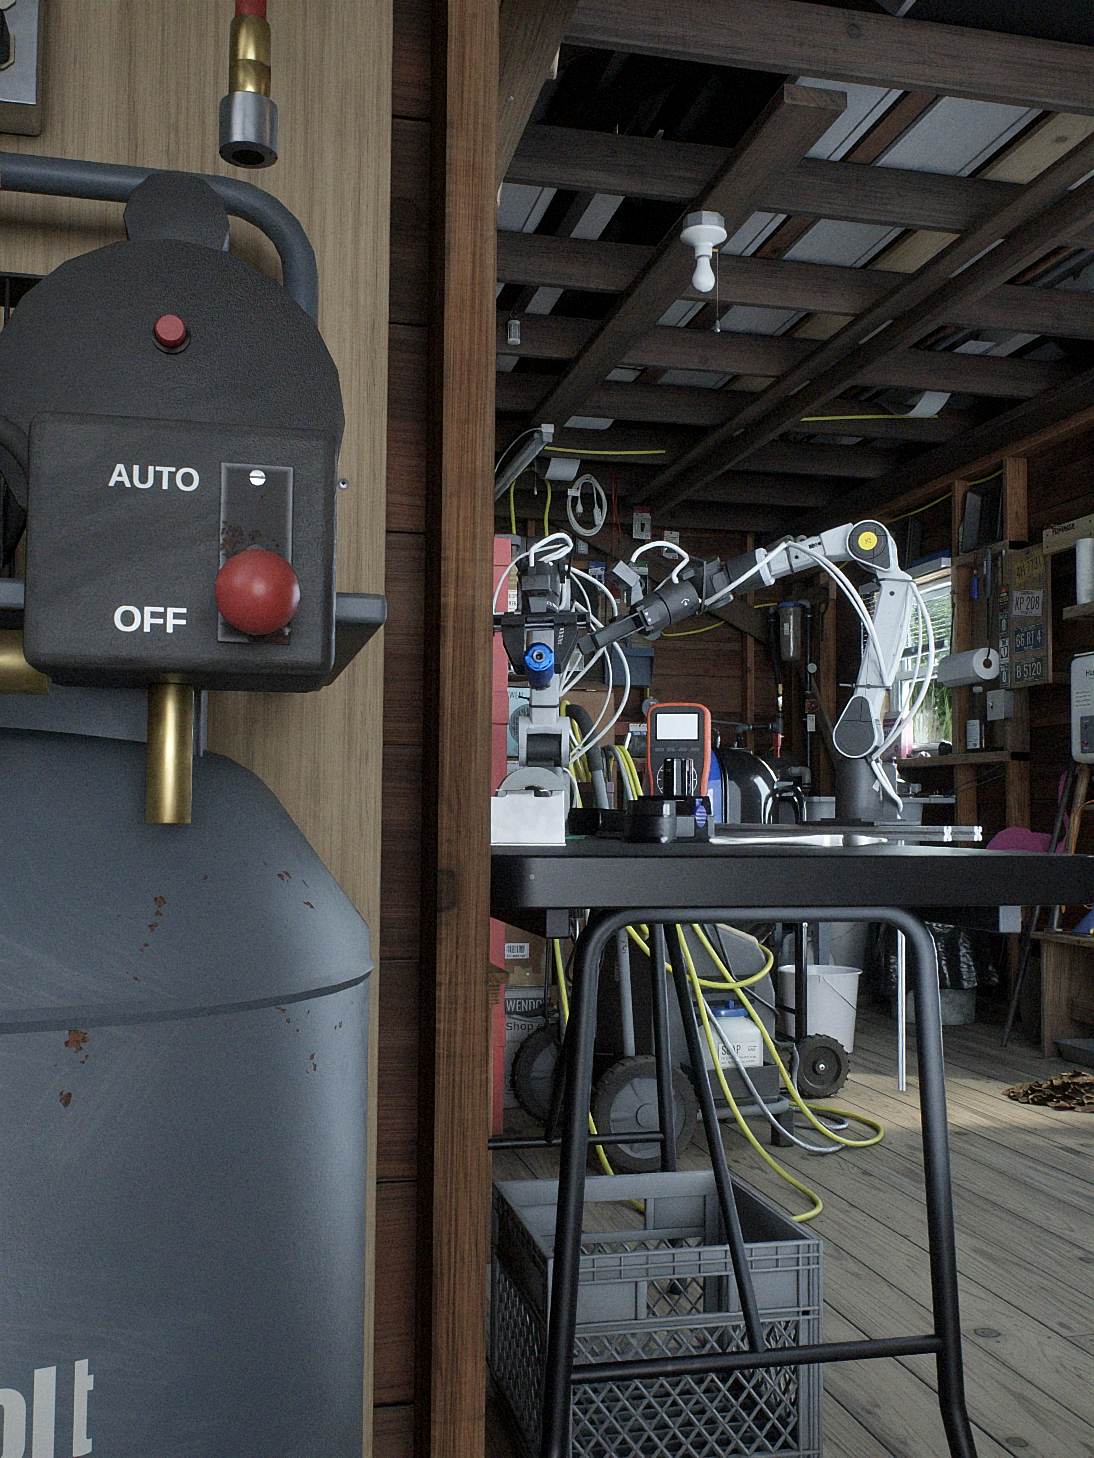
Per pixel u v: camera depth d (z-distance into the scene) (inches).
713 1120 56.90
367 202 37.92
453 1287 37.70
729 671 295.46
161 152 36.72
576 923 131.94
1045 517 209.59
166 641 17.73
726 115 200.62
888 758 242.26
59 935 18.73
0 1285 17.90
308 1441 21.46
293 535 18.16
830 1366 76.55
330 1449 22.15
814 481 264.08
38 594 17.41
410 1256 40.97
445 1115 37.88
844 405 213.60
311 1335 21.58
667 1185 74.70
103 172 32.99
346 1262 22.89
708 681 294.32
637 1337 80.53
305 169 37.57
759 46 108.05
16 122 35.20
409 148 42.66
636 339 167.23
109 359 21.56
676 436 232.60
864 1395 72.76
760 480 261.56
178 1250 19.32
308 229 37.51
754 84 188.24
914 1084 157.15
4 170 32.50
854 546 79.24
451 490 38.78
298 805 36.69
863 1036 190.96
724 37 107.41
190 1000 19.54
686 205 226.35
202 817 21.67
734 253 158.70
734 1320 62.34
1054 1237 100.37
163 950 19.43
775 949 238.79
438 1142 37.82
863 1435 68.04
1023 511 214.02
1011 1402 71.96
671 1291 87.95
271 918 21.34
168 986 19.32
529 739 97.20
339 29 37.98
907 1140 129.96
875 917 53.01
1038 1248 97.78
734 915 51.64
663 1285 89.46
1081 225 129.59
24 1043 18.16
